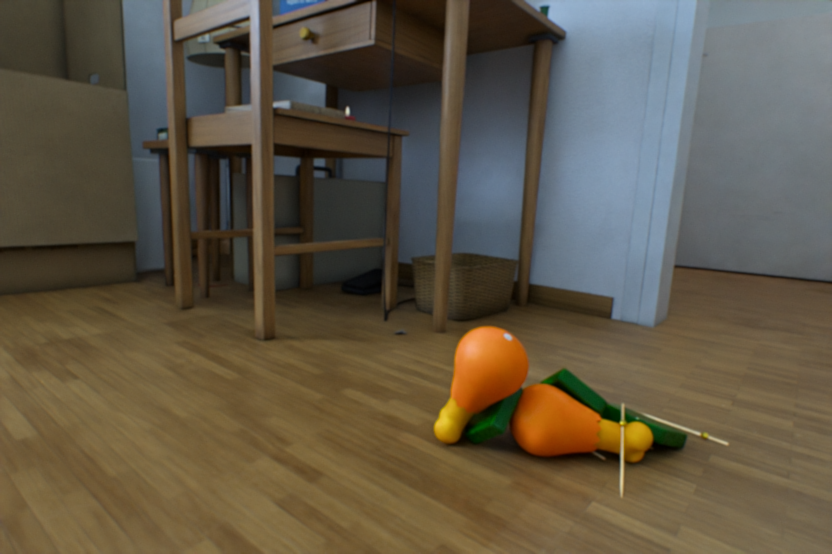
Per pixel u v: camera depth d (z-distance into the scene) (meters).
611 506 0.511
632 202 1.274
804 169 2.209
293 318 1.181
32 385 0.735
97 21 1.500
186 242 1.195
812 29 2.140
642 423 0.587
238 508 0.479
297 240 1.519
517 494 0.524
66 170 1.321
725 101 2.336
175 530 0.444
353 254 1.716
